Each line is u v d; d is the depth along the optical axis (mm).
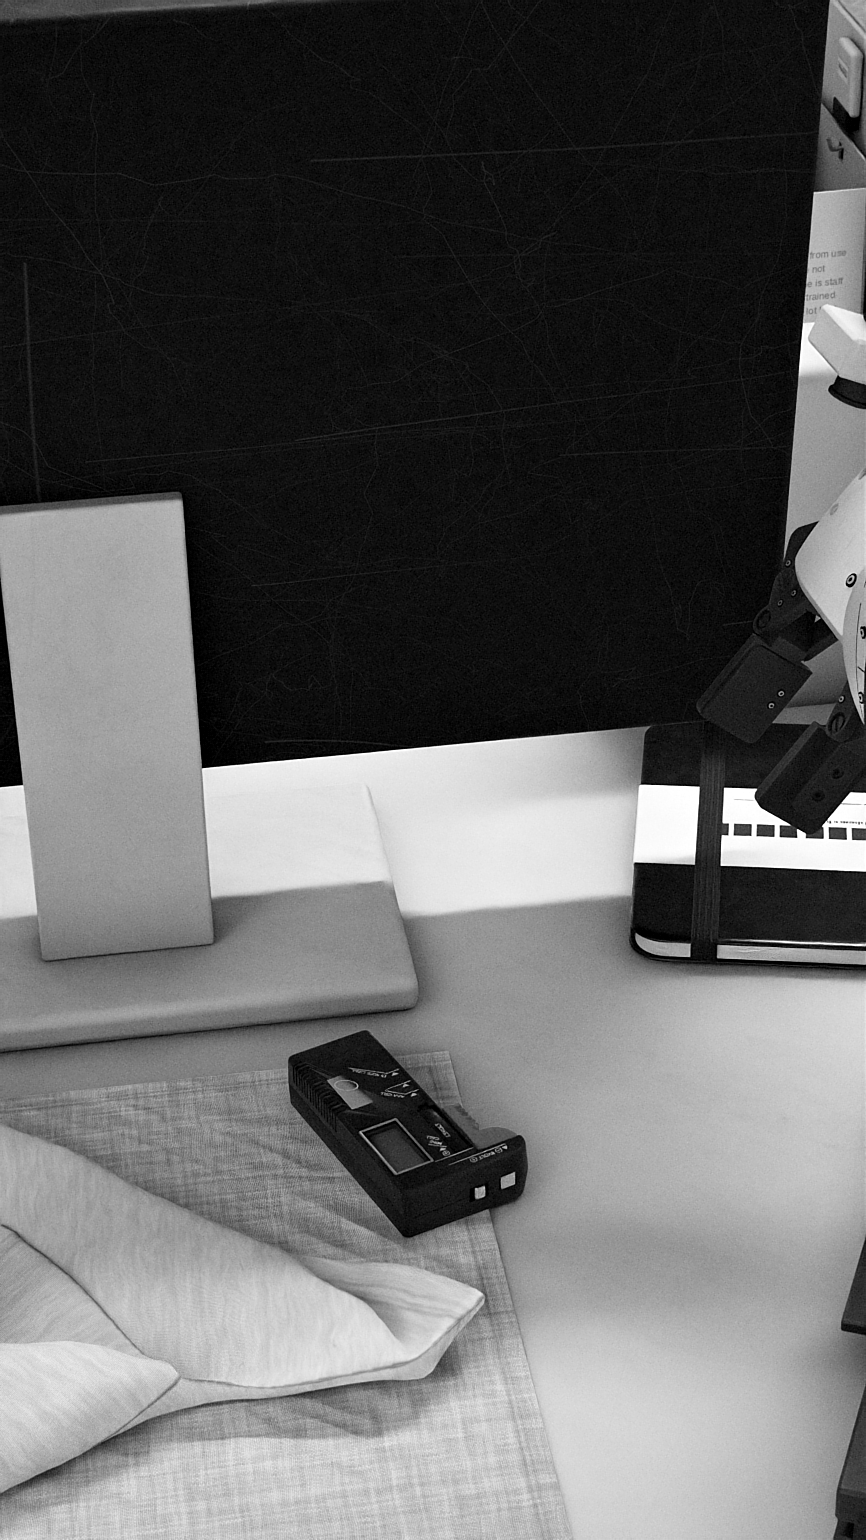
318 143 1172
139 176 1169
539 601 1325
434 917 1424
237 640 1312
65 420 1231
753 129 1198
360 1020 1354
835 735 1131
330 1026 1351
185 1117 1294
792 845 1444
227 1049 1337
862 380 1088
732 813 1470
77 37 1130
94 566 1264
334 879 1421
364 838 1451
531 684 1352
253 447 1253
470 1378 1152
